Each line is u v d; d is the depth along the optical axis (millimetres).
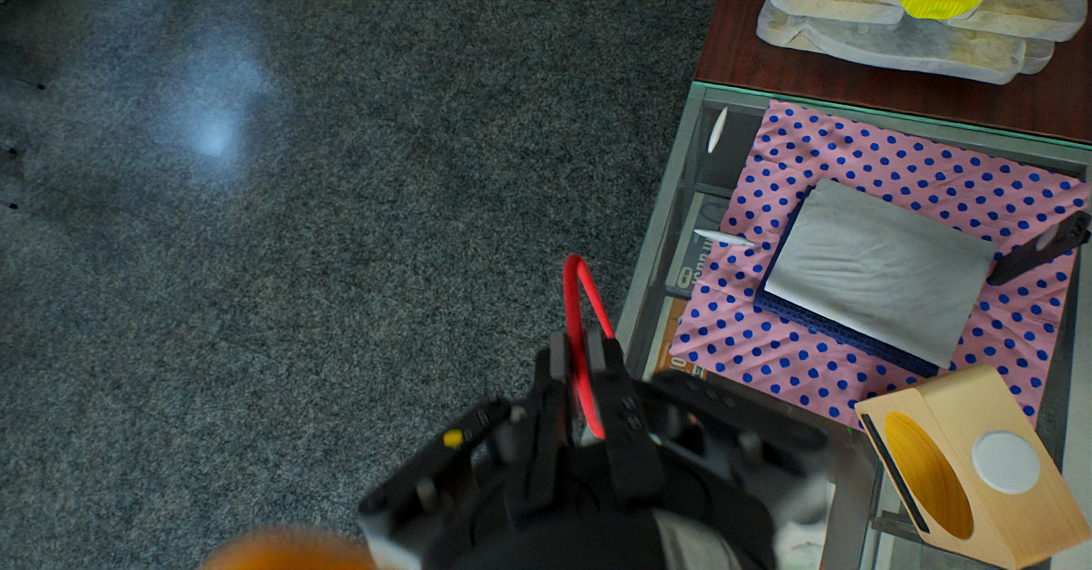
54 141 2437
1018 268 586
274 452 1725
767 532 120
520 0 2145
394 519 147
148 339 1970
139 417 1869
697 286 709
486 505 142
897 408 515
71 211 2267
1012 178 672
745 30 825
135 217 2181
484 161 1928
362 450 1669
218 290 1978
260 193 2088
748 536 117
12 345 2093
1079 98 688
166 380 1896
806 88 772
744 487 142
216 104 2300
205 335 1925
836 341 652
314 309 1869
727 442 156
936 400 457
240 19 2450
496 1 2169
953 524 511
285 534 1630
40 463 1889
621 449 143
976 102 715
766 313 680
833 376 640
